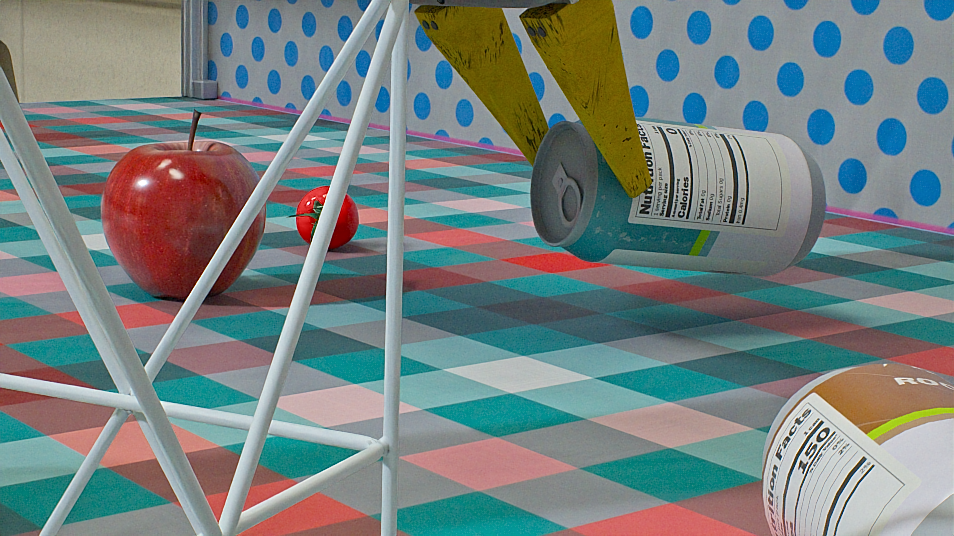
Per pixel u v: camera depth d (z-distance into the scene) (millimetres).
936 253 1029
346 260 953
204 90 1746
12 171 349
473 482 583
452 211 1124
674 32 1264
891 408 446
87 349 743
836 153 1161
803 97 1178
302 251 975
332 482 301
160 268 822
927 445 417
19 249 955
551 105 1374
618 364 745
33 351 737
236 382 698
